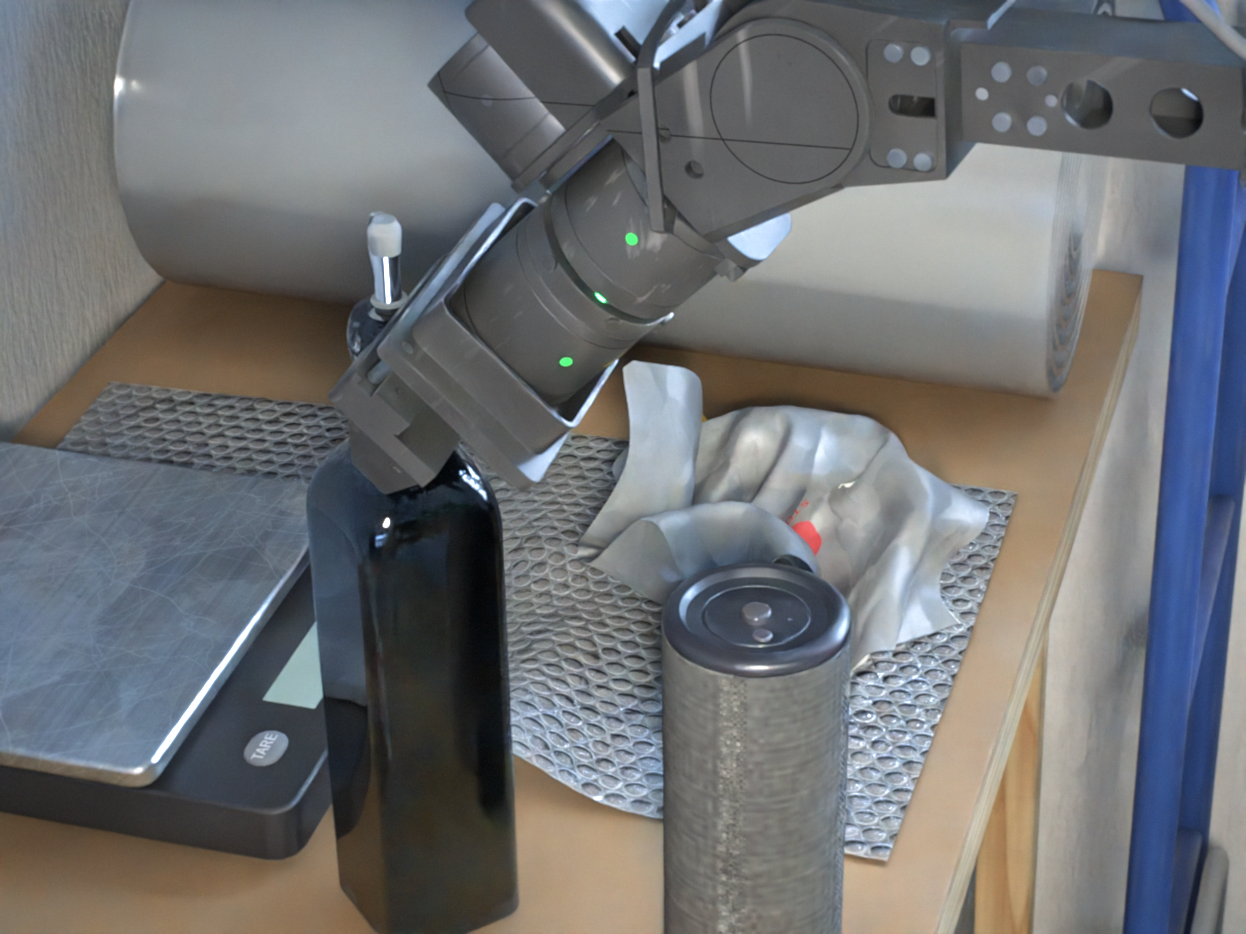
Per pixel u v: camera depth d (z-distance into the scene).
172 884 1.120
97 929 1.096
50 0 1.471
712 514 1.237
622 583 1.306
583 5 0.866
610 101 0.859
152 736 1.127
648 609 1.286
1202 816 1.816
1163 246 1.713
